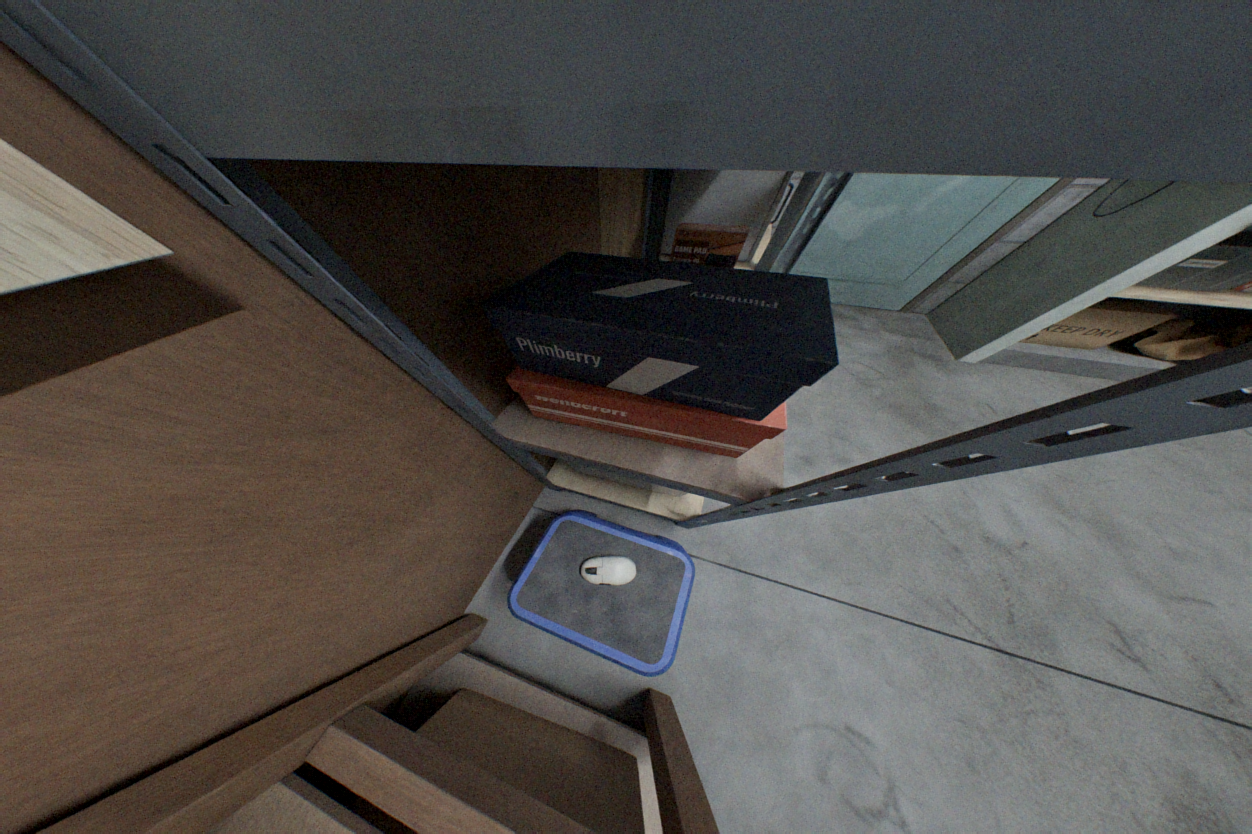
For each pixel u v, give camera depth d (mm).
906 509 728
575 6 50
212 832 213
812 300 226
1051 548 660
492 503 516
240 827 215
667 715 435
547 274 270
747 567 640
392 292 221
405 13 57
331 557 257
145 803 167
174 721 193
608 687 509
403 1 55
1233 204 641
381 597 337
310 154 90
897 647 542
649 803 386
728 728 473
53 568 129
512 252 327
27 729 139
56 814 158
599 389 291
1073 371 1072
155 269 125
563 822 237
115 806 162
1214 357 90
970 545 667
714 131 59
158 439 143
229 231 140
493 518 544
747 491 318
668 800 298
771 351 179
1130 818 409
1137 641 544
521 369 316
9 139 93
